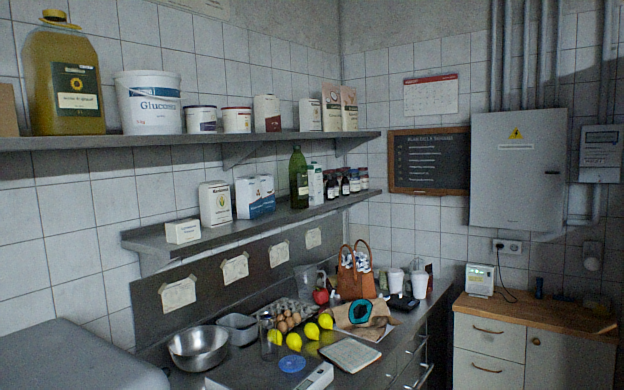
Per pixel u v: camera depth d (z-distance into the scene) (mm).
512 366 1736
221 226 1440
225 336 1476
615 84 1632
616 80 1626
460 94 1999
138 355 1344
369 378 1314
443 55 2018
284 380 1209
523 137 1755
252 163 1792
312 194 1803
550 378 1651
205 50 1539
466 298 1895
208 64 1554
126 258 1316
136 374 776
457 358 1881
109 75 1235
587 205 1753
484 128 1844
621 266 1713
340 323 1669
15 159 1042
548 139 1699
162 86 1143
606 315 1623
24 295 1075
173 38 1417
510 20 1783
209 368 1350
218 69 1597
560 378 1628
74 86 953
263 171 1853
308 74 2107
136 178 1330
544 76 1742
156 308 1415
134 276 1343
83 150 1184
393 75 2190
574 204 1781
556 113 1667
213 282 1630
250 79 1751
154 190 1389
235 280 1731
